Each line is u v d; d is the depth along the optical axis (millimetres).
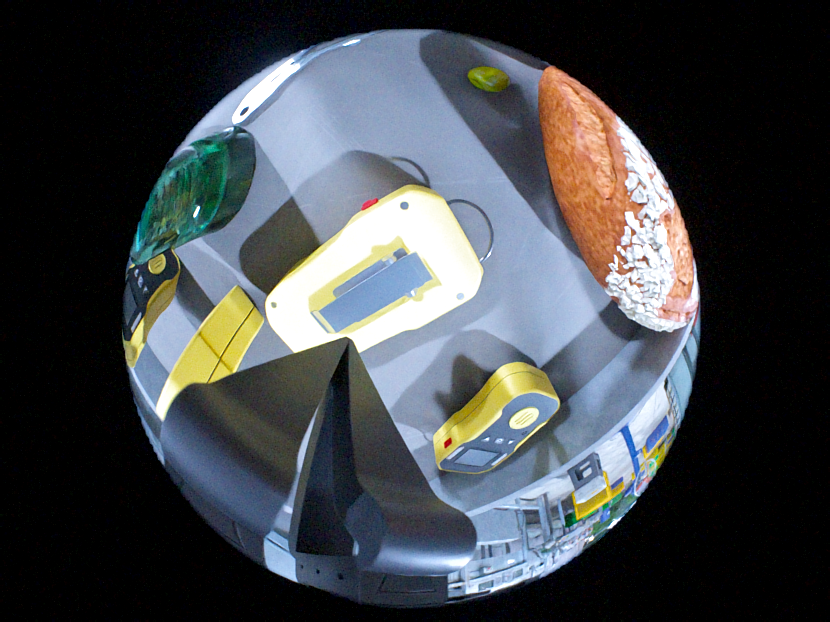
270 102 102
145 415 446
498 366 220
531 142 129
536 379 194
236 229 151
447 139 131
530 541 3755
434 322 195
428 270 130
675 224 54
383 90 111
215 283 170
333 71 96
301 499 56
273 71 78
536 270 176
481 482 269
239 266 165
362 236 127
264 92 90
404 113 121
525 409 189
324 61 87
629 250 92
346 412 61
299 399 51
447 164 140
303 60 76
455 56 92
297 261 167
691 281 60
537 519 3468
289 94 102
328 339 156
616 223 90
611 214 89
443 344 205
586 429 210
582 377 237
